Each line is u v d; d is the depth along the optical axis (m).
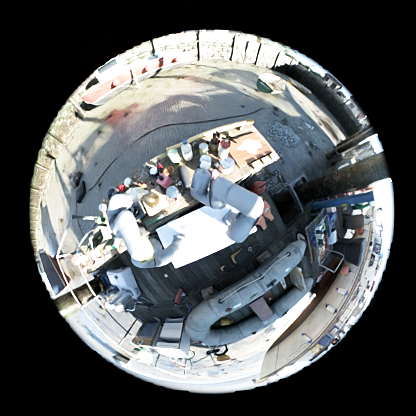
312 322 0.992
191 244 0.837
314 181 1.435
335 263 2.137
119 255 1.403
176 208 0.871
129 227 0.310
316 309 1.284
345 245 1.299
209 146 0.898
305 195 1.726
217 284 1.607
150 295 1.496
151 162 0.886
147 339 0.806
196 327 0.897
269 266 1.160
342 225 1.951
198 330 0.882
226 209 0.875
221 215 0.869
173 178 0.888
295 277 1.191
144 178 0.871
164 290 1.532
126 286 1.189
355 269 0.871
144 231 0.822
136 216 0.838
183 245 0.705
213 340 0.885
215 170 0.840
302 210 1.859
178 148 0.912
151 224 0.847
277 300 1.257
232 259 1.594
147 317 1.417
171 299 1.524
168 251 0.553
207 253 0.840
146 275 1.532
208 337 0.905
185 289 1.544
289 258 1.102
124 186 0.851
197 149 0.922
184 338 0.956
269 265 1.170
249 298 1.002
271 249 1.710
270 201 1.771
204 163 0.476
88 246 0.992
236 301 1.001
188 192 0.887
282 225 1.756
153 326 1.257
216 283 1.607
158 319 1.403
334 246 1.727
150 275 1.541
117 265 1.491
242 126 0.915
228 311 0.934
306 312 1.590
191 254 0.831
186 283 1.574
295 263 1.071
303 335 0.784
